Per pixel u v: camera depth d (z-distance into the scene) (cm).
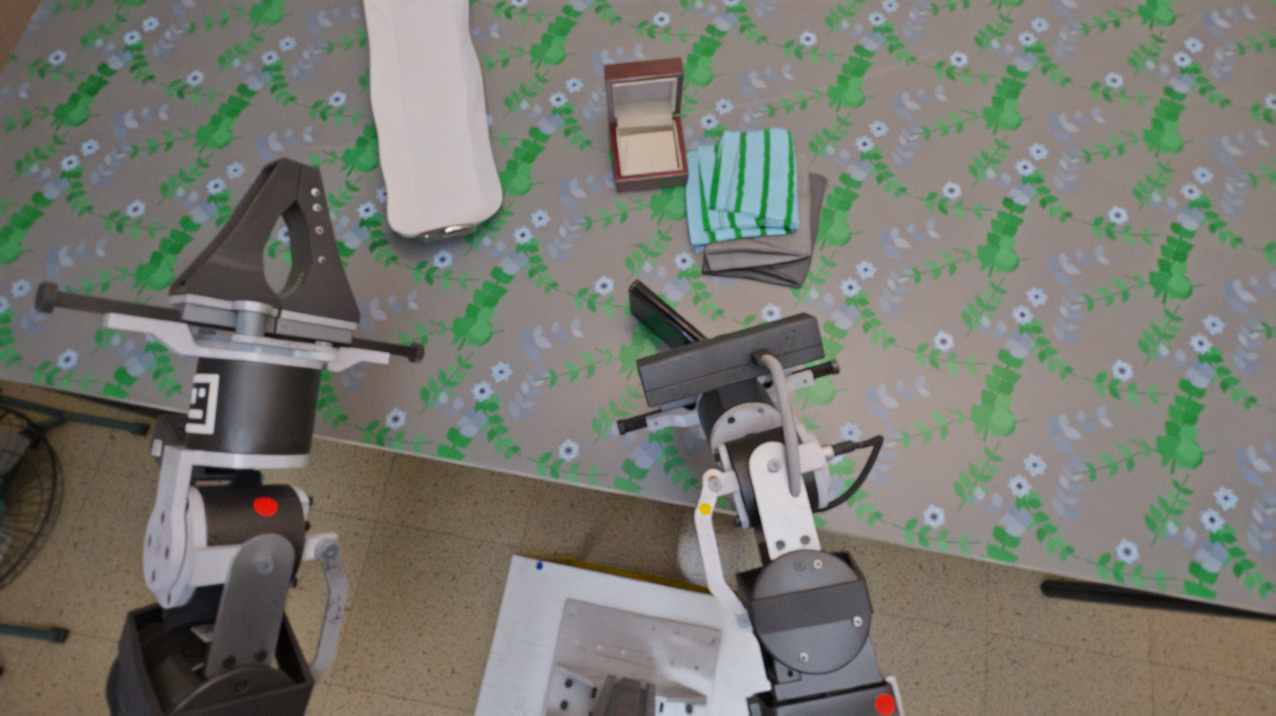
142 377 63.2
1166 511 58.2
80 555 132.4
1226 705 121.6
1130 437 60.1
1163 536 57.6
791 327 43.4
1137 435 60.2
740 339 43.4
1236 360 62.1
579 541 131.8
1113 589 107.7
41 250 67.3
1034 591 127.8
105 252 67.1
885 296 64.5
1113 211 66.8
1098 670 123.6
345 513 134.0
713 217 65.1
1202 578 56.5
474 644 126.5
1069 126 69.8
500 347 63.5
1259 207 66.7
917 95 71.2
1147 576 56.6
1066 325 63.3
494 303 64.9
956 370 62.2
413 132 70.1
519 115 71.2
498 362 63.1
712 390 48.3
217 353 31.6
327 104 72.0
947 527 58.1
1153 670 123.5
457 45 73.3
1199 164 68.2
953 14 74.2
